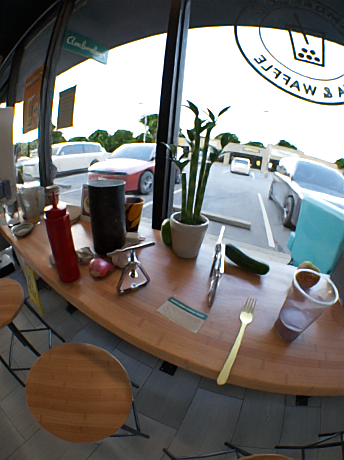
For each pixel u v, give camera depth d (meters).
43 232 0.542
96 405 0.262
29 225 0.544
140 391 0.706
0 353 0.618
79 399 0.265
